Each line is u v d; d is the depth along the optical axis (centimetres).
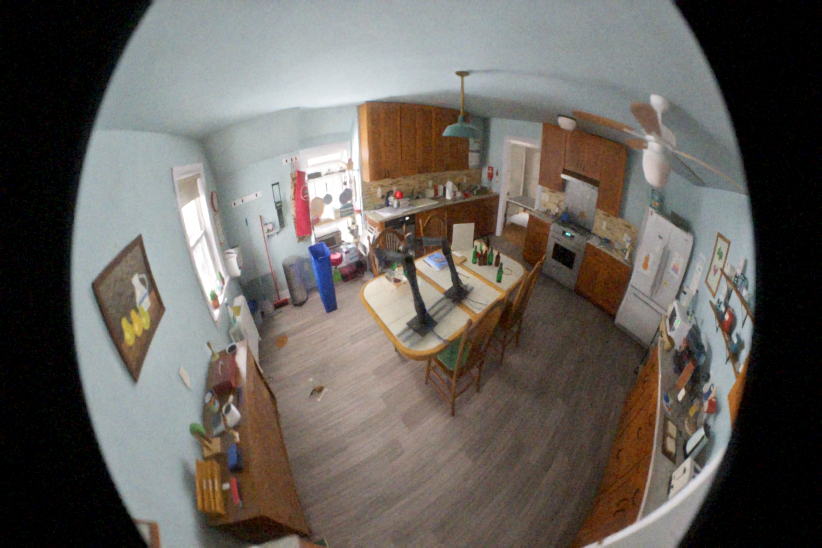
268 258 285.2
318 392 205.0
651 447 51.0
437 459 156.0
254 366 148.2
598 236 288.2
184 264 106.0
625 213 241.3
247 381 113.9
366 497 129.0
